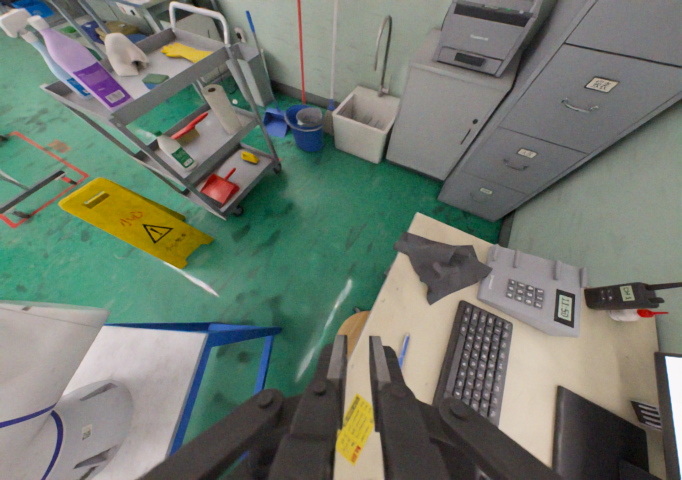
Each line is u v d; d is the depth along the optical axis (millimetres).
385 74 1553
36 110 2089
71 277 1317
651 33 591
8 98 2182
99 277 1317
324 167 1733
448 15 888
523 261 538
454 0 860
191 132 1175
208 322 1081
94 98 805
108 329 540
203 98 1949
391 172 1707
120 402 452
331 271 1331
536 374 462
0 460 291
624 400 440
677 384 347
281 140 1883
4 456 294
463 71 1007
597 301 503
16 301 356
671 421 336
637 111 724
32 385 313
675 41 583
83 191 871
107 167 1739
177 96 2191
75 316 354
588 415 419
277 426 61
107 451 425
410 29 1272
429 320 512
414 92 1174
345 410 434
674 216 583
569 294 473
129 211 1016
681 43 581
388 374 78
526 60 965
